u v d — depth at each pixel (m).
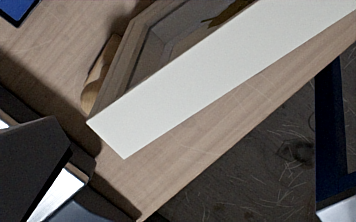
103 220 0.744
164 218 1.982
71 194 0.701
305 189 1.860
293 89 0.668
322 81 0.916
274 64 0.657
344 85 1.679
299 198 1.878
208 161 0.726
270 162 1.829
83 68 0.688
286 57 0.651
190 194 1.923
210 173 1.875
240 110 0.689
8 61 0.696
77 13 0.657
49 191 0.703
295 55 0.649
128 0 0.643
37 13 0.663
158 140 0.721
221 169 1.863
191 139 0.715
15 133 0.106
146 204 0.769
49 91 0.708
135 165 0.743
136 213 0.778
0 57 0.695
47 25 0.669
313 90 1.699
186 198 1.932
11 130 0.106
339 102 0.883
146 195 0.762
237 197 1.906
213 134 0.708
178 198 1.936
